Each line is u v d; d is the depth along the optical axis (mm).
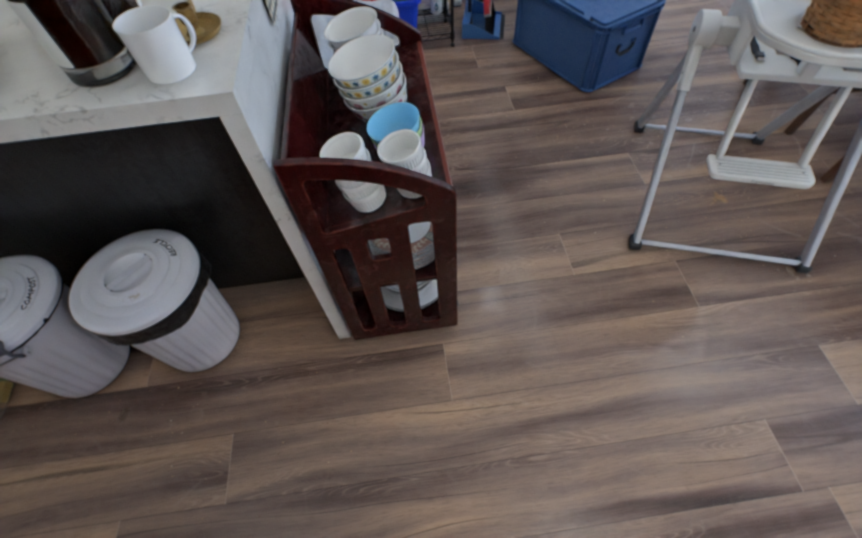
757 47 1293
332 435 1298
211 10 853
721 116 2000
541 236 1669
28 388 1421
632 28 1965
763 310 1460
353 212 976
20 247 1291
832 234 1616
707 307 1475
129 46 670
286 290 1585
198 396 1381
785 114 1694
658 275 1552
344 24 1132
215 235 1363
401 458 1255
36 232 1251
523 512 1168
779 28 1010
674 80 1557
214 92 704
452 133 2016
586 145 1933
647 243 1598
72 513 1213
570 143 1945
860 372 1333
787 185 1343
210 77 727
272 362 1434
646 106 2061
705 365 1366
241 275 1550
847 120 1949
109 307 1103
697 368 1362
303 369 1416
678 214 1699
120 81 732
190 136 1064
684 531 1129
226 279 1558
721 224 1663
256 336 1488
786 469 1197
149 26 715
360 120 1142
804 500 1155
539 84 2190
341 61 1039
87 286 1142
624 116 2029
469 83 2219
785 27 1011
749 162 1385
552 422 1292
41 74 754
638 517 1150
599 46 1939
